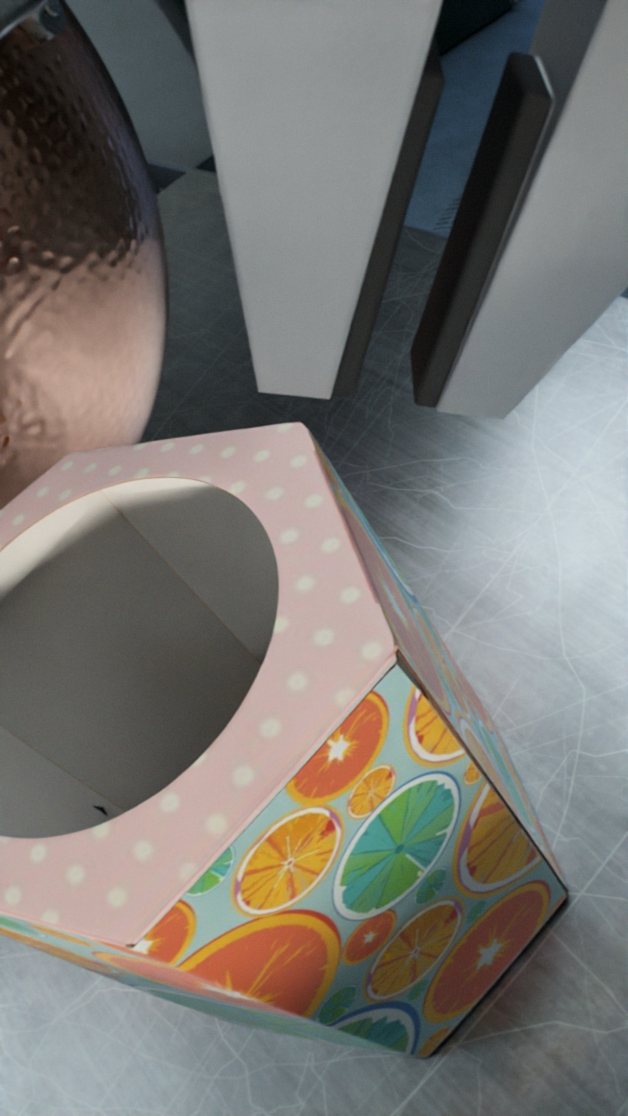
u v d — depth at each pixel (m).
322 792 0.118
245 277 0.067
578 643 0.237
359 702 0.116
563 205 0.060
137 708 0.211
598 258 0.064
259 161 0.057
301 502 0.140
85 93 0.218
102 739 0.207
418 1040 0.176
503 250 0.064
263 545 0.186
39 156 0.201
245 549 0.189
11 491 0.235
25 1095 0.217
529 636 0.245
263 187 0.059
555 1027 0.179
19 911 0.113
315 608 0.126
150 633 0.205
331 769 0.118
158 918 0.107
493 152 0.061
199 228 0.473
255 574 0.196
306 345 0.073
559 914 0.195
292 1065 0.197
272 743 0.115
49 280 0.212
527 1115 0.169
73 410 0.238
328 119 0.054
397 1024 0.165
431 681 0.136
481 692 0.241
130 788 0.218
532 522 0.267
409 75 0.051
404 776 0.130
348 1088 0.188
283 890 0.121
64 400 0.232
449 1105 0.177
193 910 0.111
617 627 0.235
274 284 0.068
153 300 0.262
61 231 0.212
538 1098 0.170
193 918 0.111
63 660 0.192
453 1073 0.182
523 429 0.291
